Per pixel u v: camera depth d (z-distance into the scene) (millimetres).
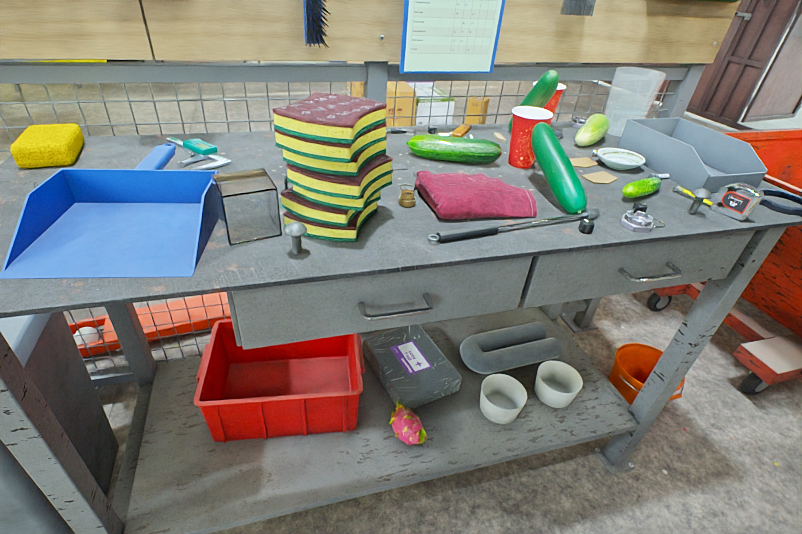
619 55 1153
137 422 1166
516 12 1021
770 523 1227
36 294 507
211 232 636
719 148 942
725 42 4474
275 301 644
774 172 1767
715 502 1269
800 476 1351
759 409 1556
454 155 891
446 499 1235
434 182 728
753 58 4242
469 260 619
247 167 840
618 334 1844
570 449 1386
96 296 510
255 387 1242
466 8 924
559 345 1371
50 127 836
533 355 1339
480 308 771
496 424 1190
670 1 1104
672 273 801
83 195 678
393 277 677
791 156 1739
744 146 893
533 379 1328
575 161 953
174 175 672
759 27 4133
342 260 597
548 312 1572
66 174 656
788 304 1486
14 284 520
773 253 1397
